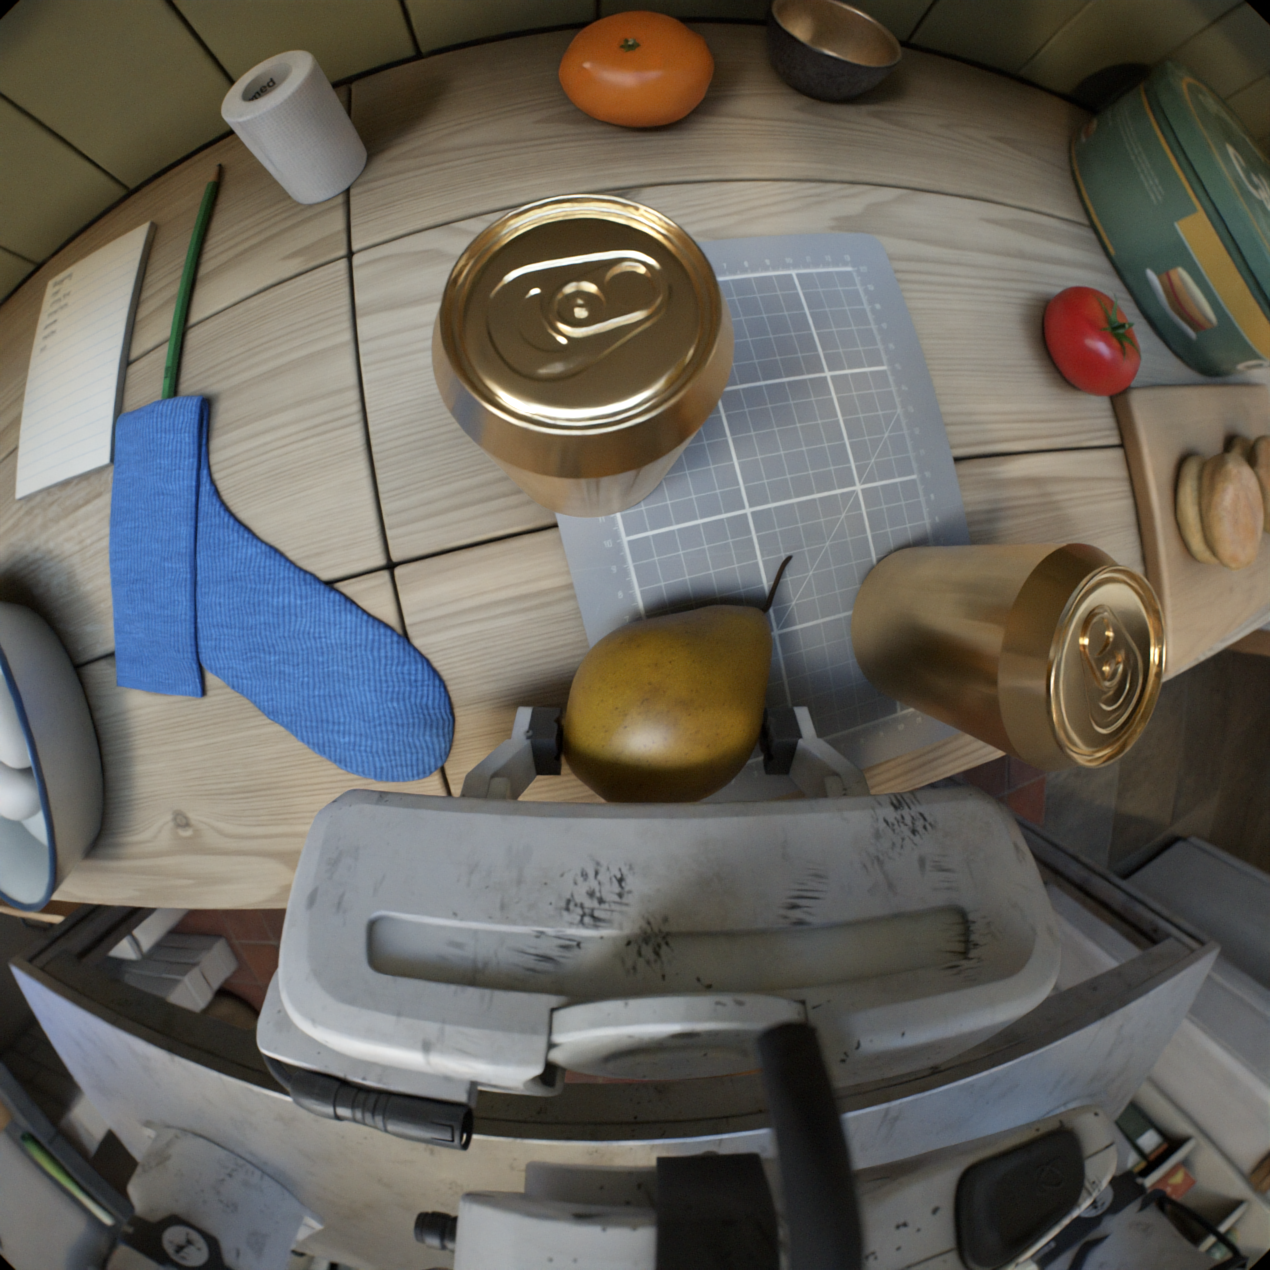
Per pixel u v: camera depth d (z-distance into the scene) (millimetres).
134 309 182
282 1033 95
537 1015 97
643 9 170
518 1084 92
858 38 161
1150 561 227
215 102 142
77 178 126
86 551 199
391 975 101
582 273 95
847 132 196
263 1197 218
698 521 215
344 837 130
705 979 106
